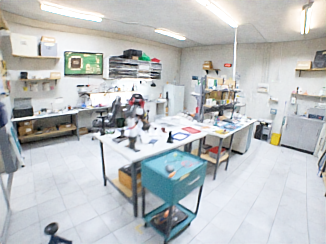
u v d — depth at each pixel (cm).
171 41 552.2
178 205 178.3
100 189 214.5
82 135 422.9
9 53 288.9
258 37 384.4
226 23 324.6
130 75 485.2
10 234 133.3
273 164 296.4
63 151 318.9
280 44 393.2
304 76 365.3
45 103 361.8
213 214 177.0
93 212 170.5
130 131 160.9
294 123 358.8
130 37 488.9
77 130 376.3
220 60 544.0
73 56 380.7
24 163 253.7
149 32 448.7
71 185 214.2
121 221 162.6
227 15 277.9
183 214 161.1
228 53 517.1
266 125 437.0
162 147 174.6
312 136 334.0
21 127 305.1
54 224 116.1
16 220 146.3
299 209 176.4
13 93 307.4
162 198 125.7
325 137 303.4
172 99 604.9
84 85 420.9
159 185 126.0
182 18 325.3
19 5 251.8
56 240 115.5
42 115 310.9
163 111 609.1
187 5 258.3
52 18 302.3
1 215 132.4
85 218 159.9
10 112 287.6
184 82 676.4
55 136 394.5
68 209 168.8
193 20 331.8
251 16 267.9
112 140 181.6
